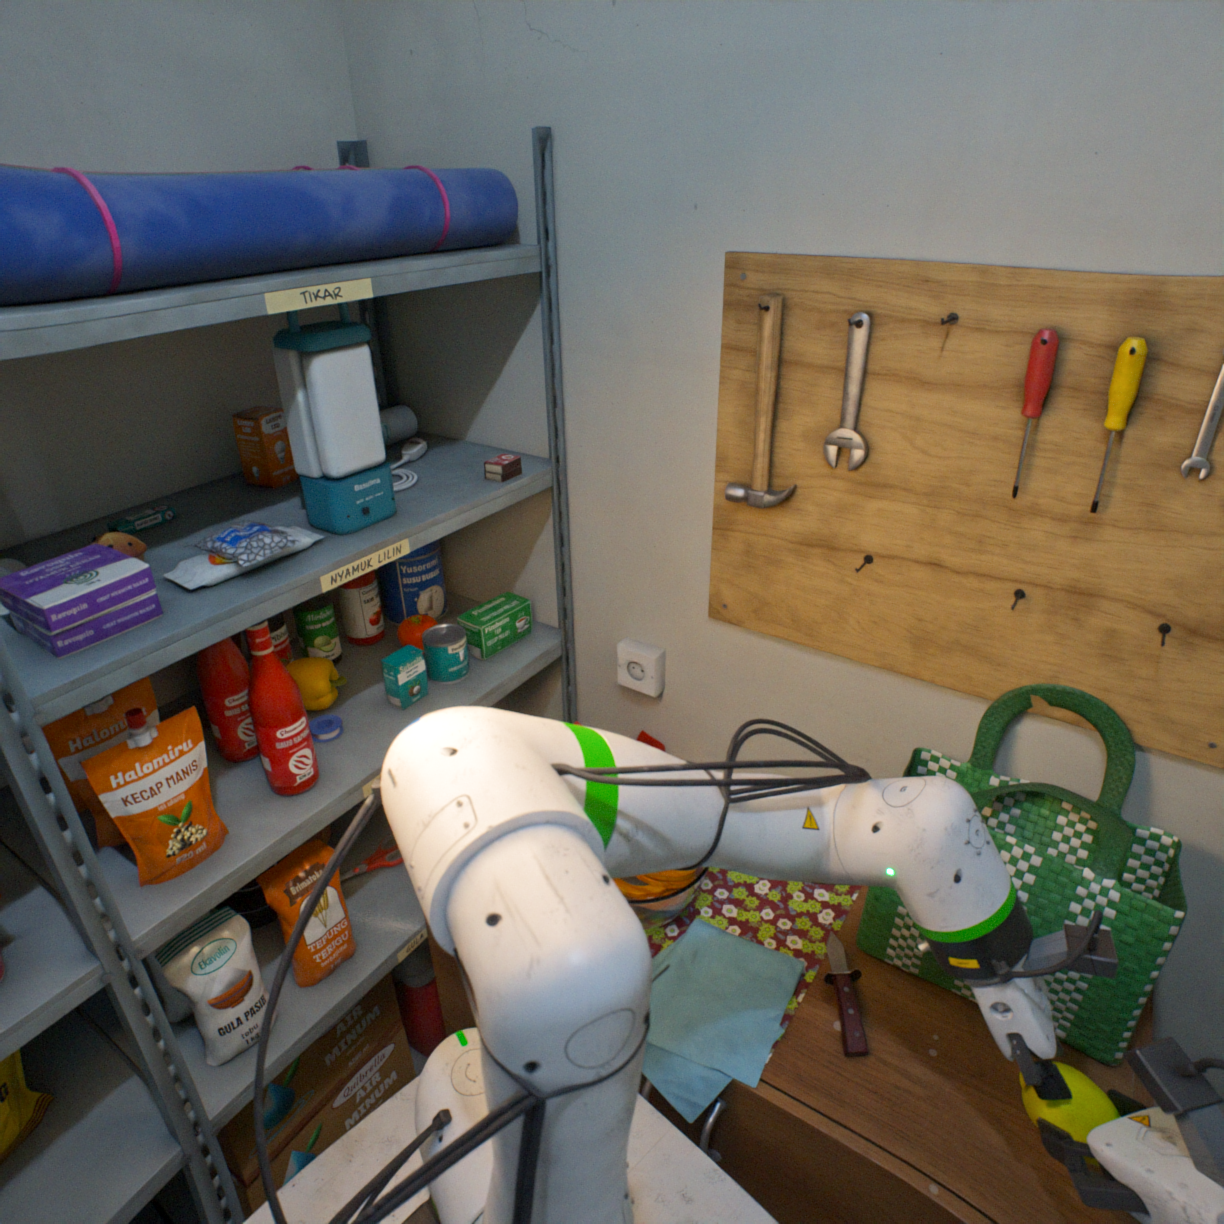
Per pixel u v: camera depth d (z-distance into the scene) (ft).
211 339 4.176
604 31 3.530
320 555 3.470
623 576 4.716
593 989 1.388
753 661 4.418
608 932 1.454
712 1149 3.578
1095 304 2.864
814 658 4.187
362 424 3.571
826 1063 3.316
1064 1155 2.577
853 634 3.955
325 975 4.218
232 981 3.687
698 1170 2.998
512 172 4.085
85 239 2.426
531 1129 1.490
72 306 2.413
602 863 1.841
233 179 2.847
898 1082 3.230
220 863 3.395
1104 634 3.286
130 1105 3.654
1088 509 3.143
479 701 4.481
